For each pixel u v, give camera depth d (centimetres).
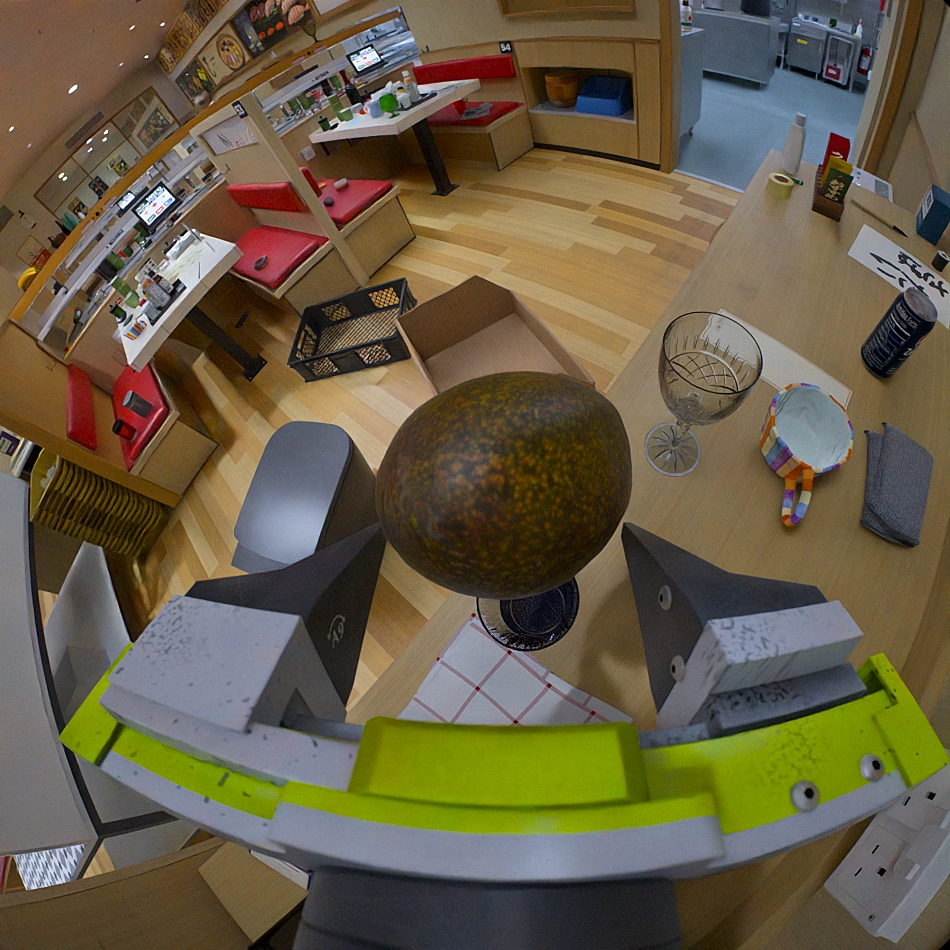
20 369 114.7
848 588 27.8
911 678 20.2
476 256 191.9
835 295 39.3
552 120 200.8
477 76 190.9
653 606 9.4
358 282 204.6
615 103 166.3
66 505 127.2
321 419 175.7
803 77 229.4
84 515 138.3
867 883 9.0
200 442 182.3
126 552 165.0
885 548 27.4
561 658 34.6
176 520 182.7
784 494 32.8
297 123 193.2
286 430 120.9
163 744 5.2
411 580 134.1
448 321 156.2
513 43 157.1
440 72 200.7
